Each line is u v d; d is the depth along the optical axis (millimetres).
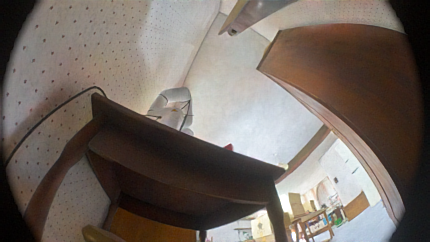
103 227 232
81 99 166
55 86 80
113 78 267
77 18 59
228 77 2001
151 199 419
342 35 290
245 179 270
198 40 1331
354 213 942
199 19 801
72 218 110
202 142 245
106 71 222
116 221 349
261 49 1719
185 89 636
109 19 132
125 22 185
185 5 419
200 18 807
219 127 2539
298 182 4075
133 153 190
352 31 214
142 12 215
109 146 170
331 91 380
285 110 2309
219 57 1825
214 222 411
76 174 174
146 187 356
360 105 225
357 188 1402
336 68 356
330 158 2839
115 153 168
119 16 153
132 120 210
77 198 163
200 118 2429
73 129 158
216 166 266
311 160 3289
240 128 2550
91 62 155
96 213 268
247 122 2471
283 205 1314
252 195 237
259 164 275
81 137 132
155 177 179
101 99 187
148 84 573
